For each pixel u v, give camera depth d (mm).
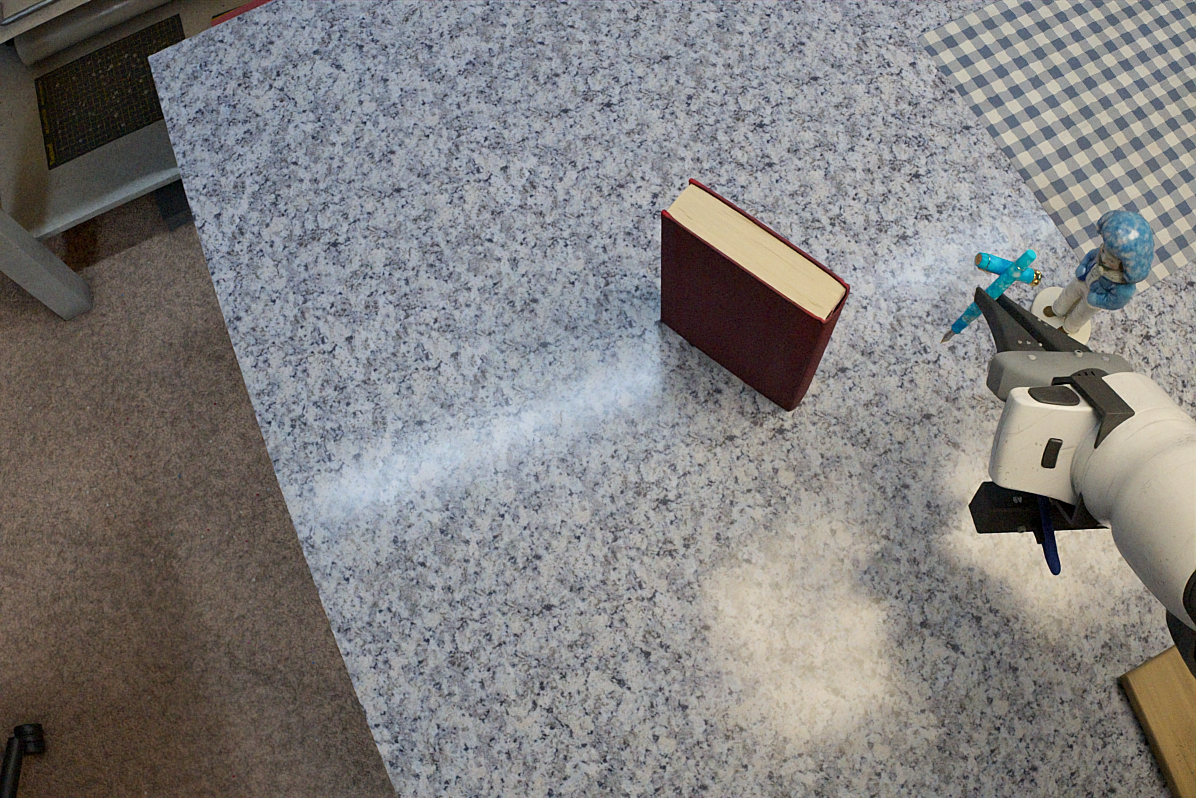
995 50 1085
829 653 921
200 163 1093
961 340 995
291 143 1093
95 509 1804
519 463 983
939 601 928
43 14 1213
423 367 1014
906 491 958
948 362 990
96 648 1733
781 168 1055
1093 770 876
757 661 922
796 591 938
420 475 985
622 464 978
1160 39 1083
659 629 935
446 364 1014
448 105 1095
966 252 1021
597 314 1020
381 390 1010
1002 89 1071
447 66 1110
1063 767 879
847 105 1073
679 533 958
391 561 963
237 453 1820
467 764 909
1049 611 919
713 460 975
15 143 1803
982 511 732
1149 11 1094
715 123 1073
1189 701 870
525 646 936
